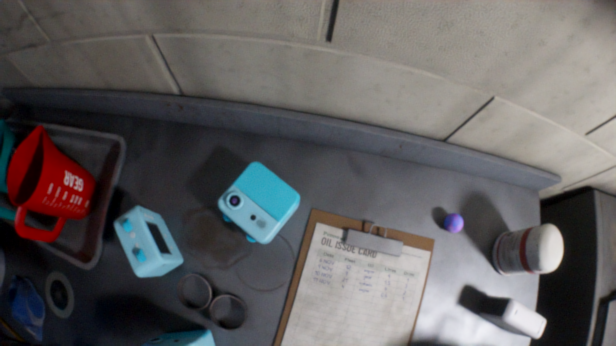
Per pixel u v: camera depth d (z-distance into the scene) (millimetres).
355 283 417
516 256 378
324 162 480
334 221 448
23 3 173
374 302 409
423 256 438
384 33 246
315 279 415
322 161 481
